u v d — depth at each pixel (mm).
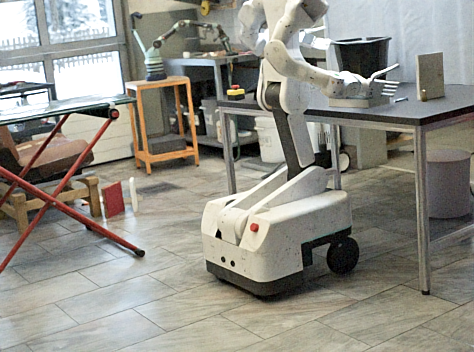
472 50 3623
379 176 5135
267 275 3122
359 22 4212
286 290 3293
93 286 3578
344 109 3281
